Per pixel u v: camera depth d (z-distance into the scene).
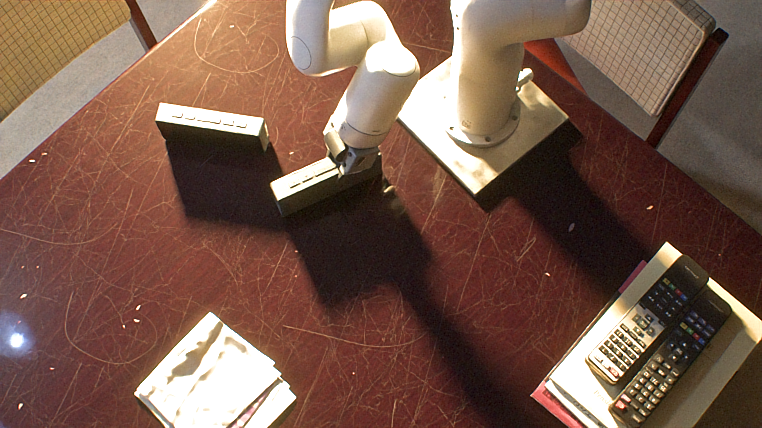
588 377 1.182
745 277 1.251
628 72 1.495
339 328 1.230
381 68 1.075
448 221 1.289
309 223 1.290
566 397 1.179
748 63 2.062
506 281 1.254
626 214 1.290
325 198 1.304
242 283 1.256
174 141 1.342
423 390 1.196
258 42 1.408
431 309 1.239
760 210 1.917
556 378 1.182
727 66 2.058
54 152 1.338
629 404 1.143
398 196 1.304
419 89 1.357
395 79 1.076
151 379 1.193
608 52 1.503
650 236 1.277
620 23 1.440
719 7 2.124
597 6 1.455
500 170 1.305
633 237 1.277
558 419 1.179
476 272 1.259
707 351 1.193
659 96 1.471
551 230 1.282
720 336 1.200
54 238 1.284
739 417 1.744
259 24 1.421
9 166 1.975
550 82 1.375
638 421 1.133
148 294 1.250
